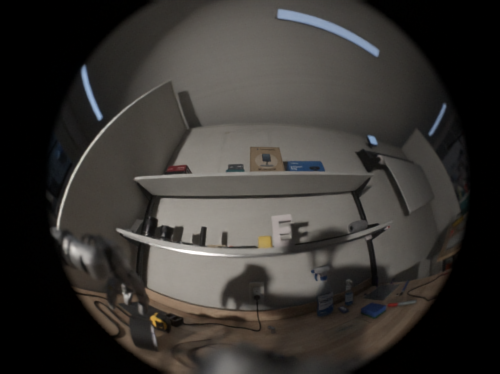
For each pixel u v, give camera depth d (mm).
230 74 940
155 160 752
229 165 637
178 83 909
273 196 778
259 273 529
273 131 1174
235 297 451
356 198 697
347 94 1038
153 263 490
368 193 797
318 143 1103
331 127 1490
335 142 1141
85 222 161
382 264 471
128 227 454
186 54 657
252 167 627
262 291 449
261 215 707
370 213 699
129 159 492
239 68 893
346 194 792
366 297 293
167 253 543
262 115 1383
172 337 119
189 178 540
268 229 662
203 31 484
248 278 513
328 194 791
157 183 560
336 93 1061
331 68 814
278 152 701
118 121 349
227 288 477
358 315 191
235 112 1330
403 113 940
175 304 354
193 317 311
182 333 164
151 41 354
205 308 374
